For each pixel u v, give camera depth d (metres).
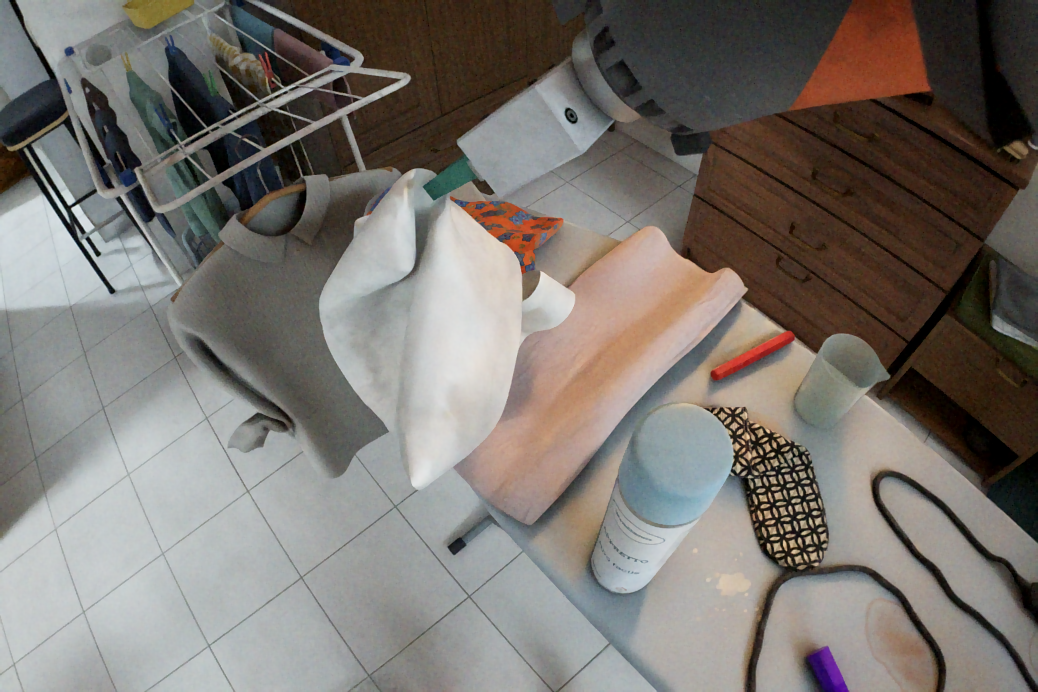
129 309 1.917
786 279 1.526
